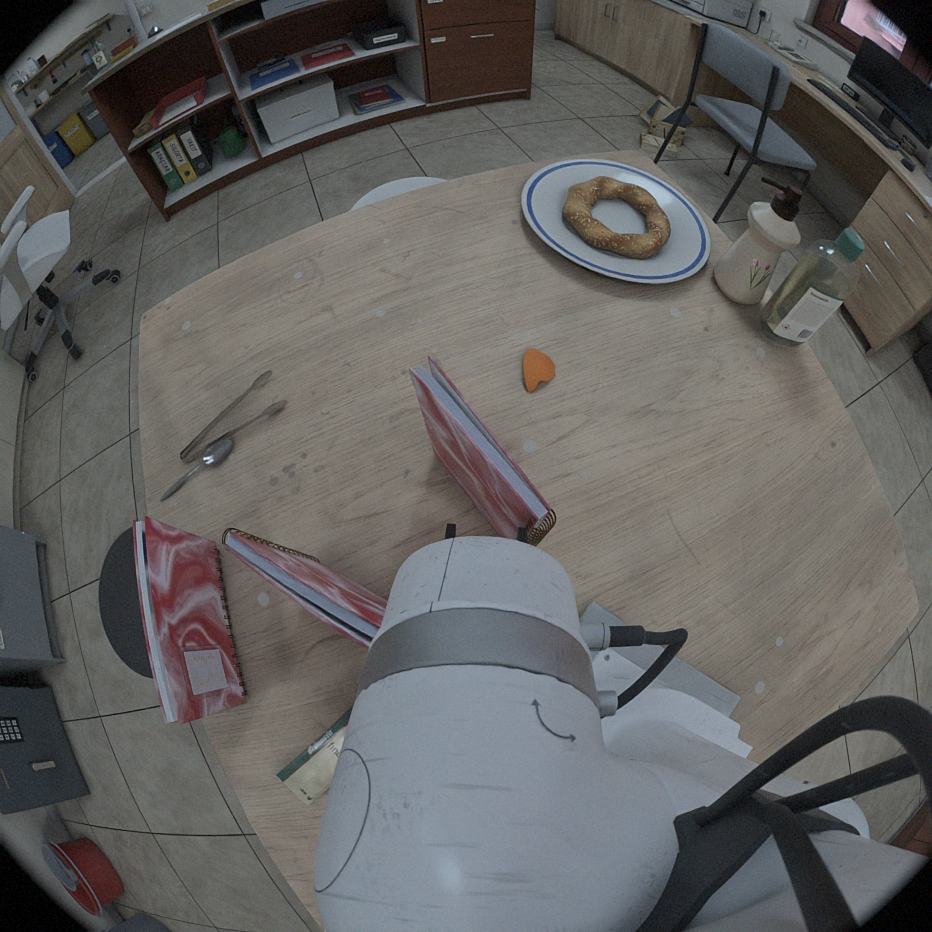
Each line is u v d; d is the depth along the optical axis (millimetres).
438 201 509
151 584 248
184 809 823
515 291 456
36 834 489
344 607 213
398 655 113
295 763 297
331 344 441
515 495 231
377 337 442
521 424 407
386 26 1373
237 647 346
